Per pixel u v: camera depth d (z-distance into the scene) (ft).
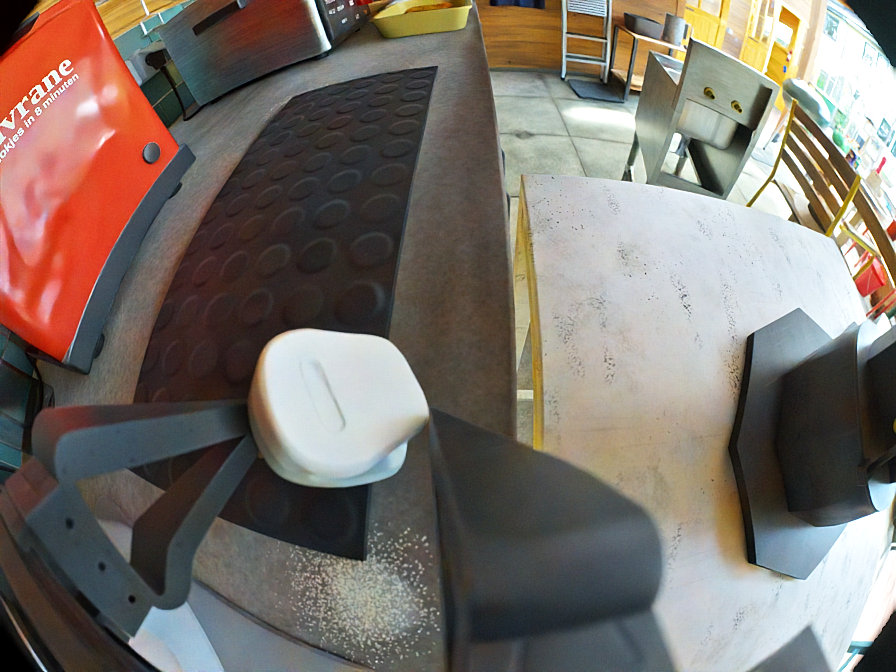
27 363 0.595
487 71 0.786
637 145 3.610
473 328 0.424
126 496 0.371
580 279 0.636
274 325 0.450
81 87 0.215
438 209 0.522
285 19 0.866
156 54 0.833
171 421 0.176
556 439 0.517
